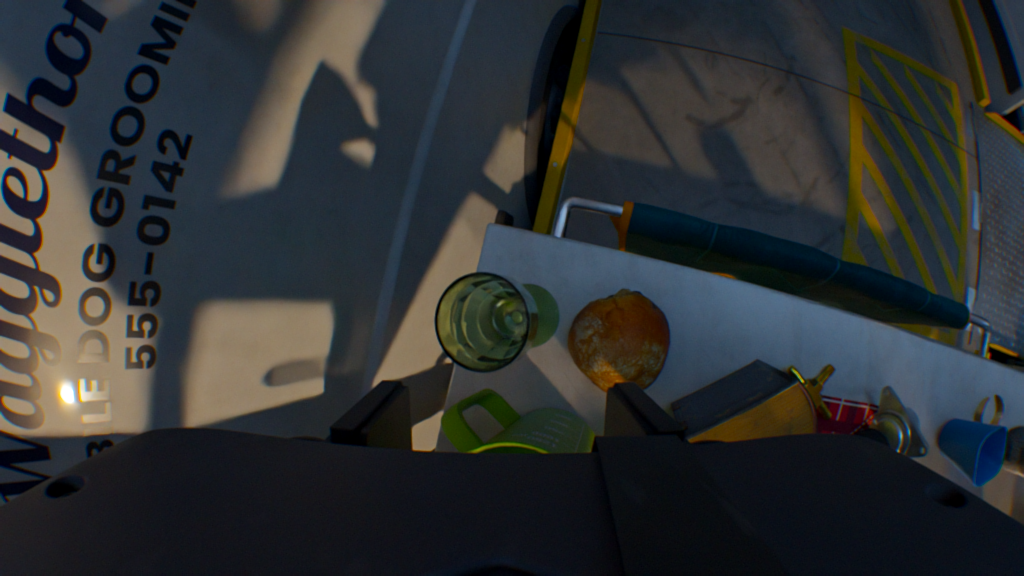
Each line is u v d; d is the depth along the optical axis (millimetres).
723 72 1097
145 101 243
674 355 402
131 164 250
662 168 1160
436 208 760
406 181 665
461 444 322
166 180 287
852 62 939
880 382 324
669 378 403
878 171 929
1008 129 635
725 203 1101
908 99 865
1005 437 177
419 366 851
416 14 544
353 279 599
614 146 1204
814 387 339
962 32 684
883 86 901
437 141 698
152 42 226
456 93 709
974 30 656
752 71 1066
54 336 204
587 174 1228
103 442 252
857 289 387
